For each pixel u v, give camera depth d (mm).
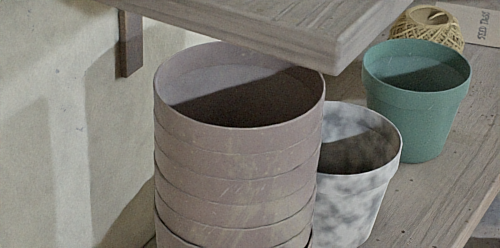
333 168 1040
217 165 721
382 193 966
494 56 1308
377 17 614
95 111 847
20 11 726
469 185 1083
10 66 734
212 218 746
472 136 1158
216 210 742
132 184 936
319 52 583
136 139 918
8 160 765
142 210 967
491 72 1275
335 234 967
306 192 766
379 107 1082
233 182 727
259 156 717
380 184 939
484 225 1844
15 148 768
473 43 1331
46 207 826
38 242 831
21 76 749
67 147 827
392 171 946
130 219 952
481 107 1209
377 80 1062
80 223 878
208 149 716
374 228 1020
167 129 733
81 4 786
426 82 1148
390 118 1079
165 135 737
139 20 851
